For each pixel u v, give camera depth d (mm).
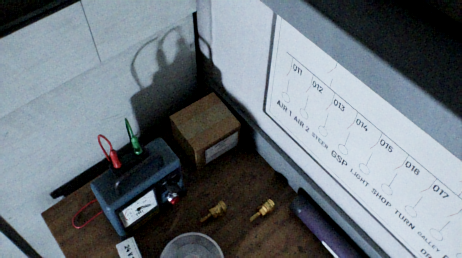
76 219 887
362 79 146
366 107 606
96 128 897
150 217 872
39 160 845
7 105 685
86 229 875
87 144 910
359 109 621
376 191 691
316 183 858
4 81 654
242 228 878
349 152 696
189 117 941
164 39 863
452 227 590
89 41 713
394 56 134
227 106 983
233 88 942
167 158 807
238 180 939
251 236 868
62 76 722
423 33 140
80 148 904
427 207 611
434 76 130
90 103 839
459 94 126
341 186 771
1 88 658
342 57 148
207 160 941
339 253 816
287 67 715
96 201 910
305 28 156
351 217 816
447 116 125
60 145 858
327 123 704
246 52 816
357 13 146
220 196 918
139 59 851
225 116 942
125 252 798
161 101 987
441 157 540
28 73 673
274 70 752
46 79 704
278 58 723
